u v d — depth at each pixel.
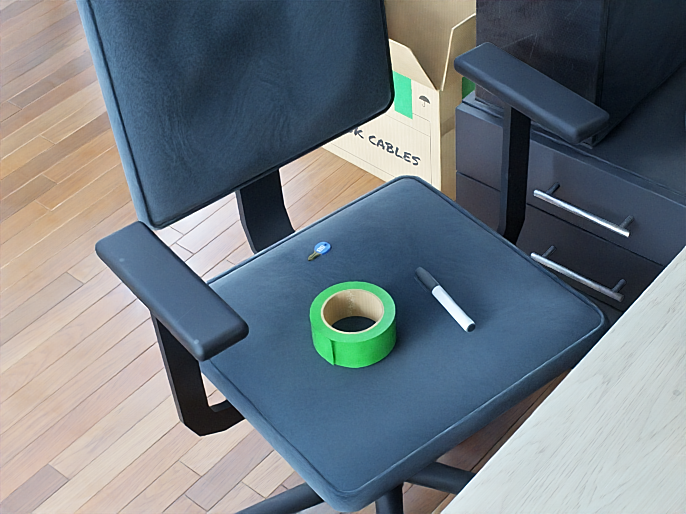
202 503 2.020
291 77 1.654
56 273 2.453
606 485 1.099
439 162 2.430
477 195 2.019
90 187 2.647
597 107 1.602
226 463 2.077
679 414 1.152
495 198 1.993
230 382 1.606
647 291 1.273
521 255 1.746
